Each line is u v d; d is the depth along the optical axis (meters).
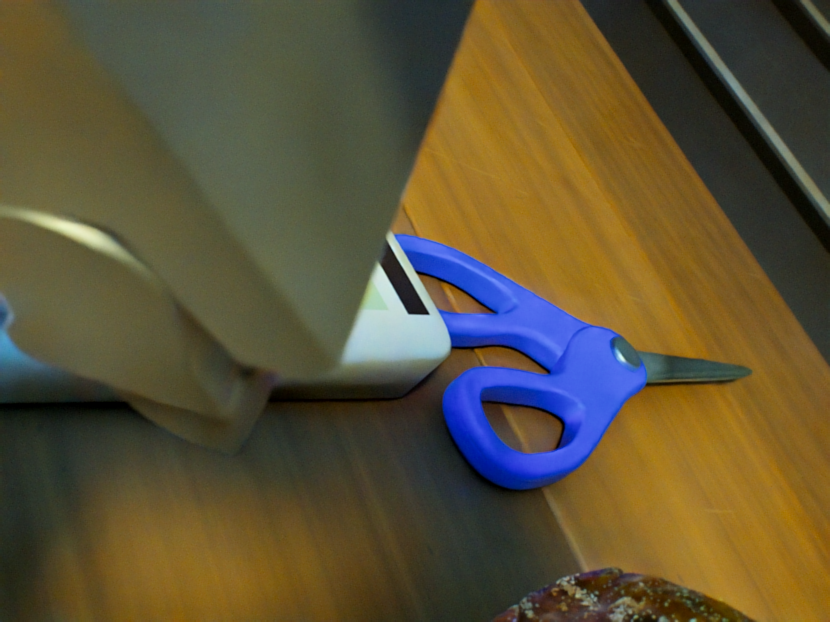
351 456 0.241
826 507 0.429
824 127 0.715
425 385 0.281
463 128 0.416
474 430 0.267
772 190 0.731
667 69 0.799
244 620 0.191
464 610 0.235
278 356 0.058
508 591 0.250
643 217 0.504
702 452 0.377
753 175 0.742
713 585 0.321
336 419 0.246
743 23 0.765
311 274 0.052
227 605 0.191
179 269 0.051
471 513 0.259
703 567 0.323
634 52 0.820
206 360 0.067
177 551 0.190
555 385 0.306
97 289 0.057
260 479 0.216
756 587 0.340
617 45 0.830
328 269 0.053
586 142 0.517
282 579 0.203
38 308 0.063
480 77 0.468
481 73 0.473
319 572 0.211
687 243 0.527
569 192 0.454
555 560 0.271
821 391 0.525
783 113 0.735
